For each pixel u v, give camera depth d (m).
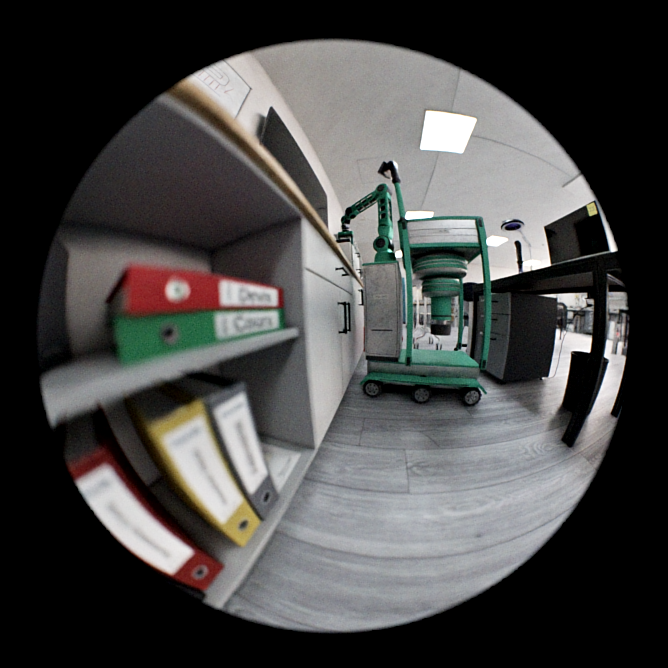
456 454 0.425
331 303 0.625
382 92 0.510
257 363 0.462
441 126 0.728
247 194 0.239
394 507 0.295
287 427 0.471
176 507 0.172
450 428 0.568
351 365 1.077
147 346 0.115
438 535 0.183
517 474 0.237
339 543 0.212
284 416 0.466
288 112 0.702
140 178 0.091
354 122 0.918
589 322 1.504
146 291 0.107
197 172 0.144
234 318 0.241
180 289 0.183
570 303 2.500
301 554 0.181
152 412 0.134
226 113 0.076
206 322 0.192
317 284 0.482
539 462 0.221
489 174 1.146
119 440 0.161
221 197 0.225
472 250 0.636
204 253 0.433
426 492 0.318
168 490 0.204
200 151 0.108
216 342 0.209
